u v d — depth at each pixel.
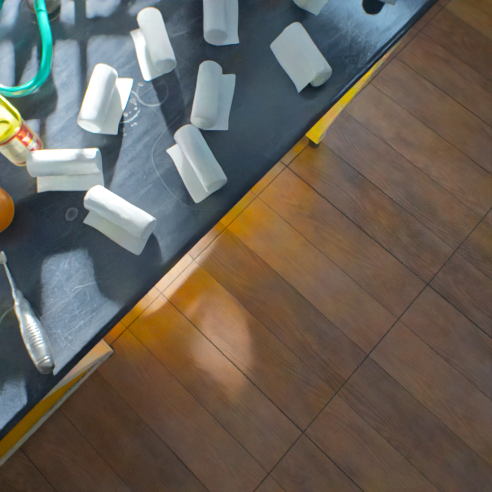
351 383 1.386
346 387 1.383
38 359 0.599
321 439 1.345
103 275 0.660
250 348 1.418
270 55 0.757
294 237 1.513
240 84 0.743
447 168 1.573
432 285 1.464
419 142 1.601
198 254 1.502
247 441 1.346
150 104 0.735
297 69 0.728
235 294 1.464
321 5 0.783
